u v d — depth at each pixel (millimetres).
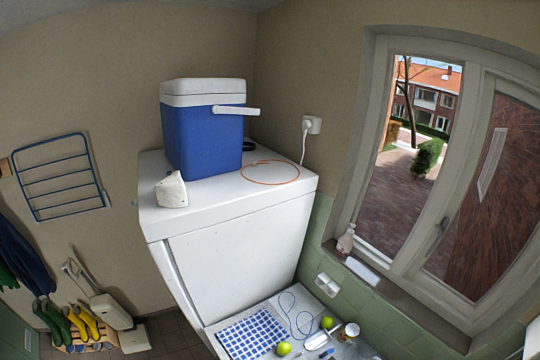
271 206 656
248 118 1163
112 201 860
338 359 573
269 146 1062
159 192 463
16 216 453
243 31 902
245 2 730
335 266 788
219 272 645
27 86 362
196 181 633
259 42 938
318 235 855
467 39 243
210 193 573
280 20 762
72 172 648
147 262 1125
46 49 361
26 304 460
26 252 479
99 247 876
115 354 826
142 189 553
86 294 870
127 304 1128
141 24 609
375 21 425
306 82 744
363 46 503
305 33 670
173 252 497
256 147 1001
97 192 790
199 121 562
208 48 850
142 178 618
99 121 688
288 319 800
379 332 579
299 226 811
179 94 494
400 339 481
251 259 717
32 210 517
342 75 596
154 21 637
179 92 492
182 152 576
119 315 912
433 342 348
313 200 789
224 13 797
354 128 636
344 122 641
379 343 572
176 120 531
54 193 622
